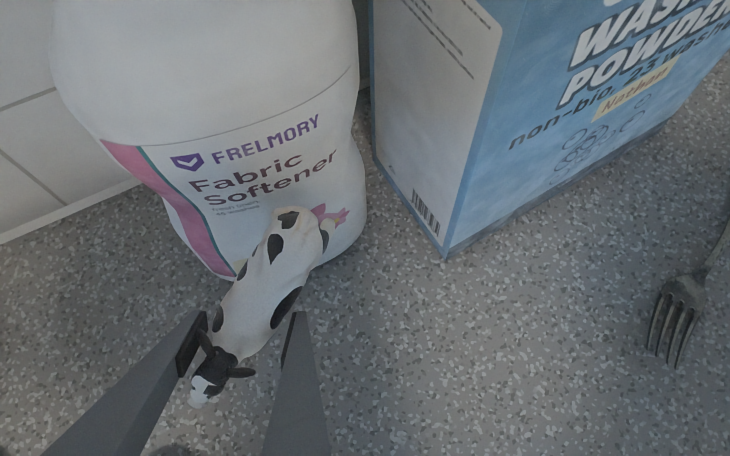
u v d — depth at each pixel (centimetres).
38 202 33.7
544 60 18.1
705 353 30.3
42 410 30.2
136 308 32.7
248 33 16.0
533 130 23.0
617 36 19.7
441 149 25.0
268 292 19.2
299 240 18.5
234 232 26.0
